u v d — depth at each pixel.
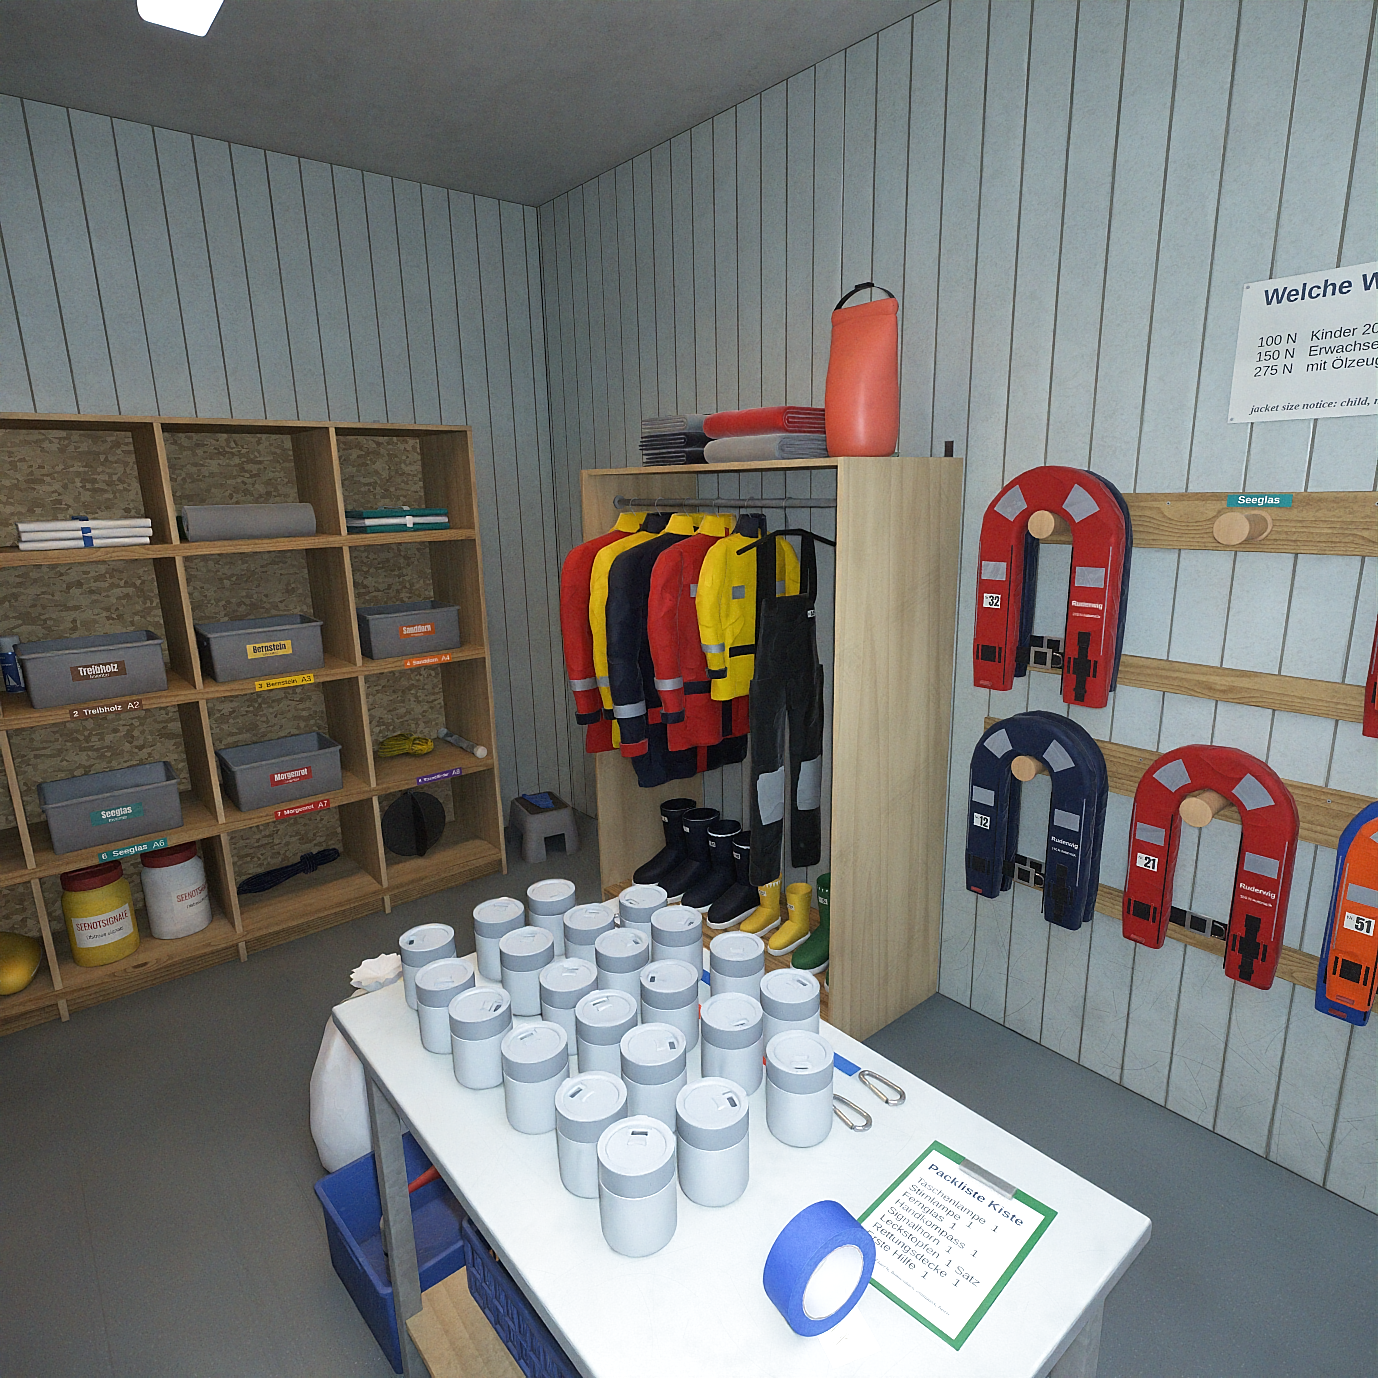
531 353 4.078
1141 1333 1.743
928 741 2.628
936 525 2.468
